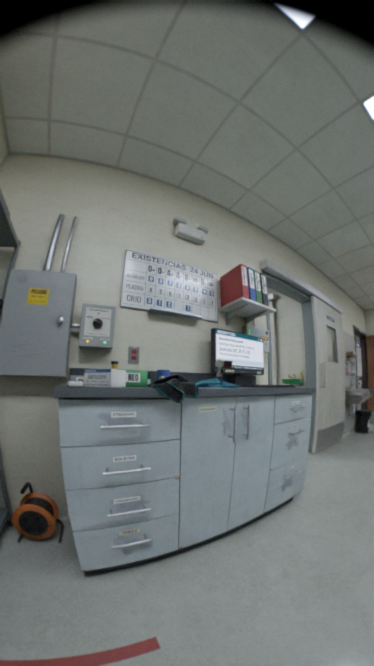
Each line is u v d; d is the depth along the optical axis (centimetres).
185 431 78.6
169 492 74.9
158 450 73.4
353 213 133.2
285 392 104.4
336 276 264.3
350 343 303.1
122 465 67.2
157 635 38.4
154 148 102.0
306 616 38.6
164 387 72.4
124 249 124.8
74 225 103.0
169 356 139.3
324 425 229.8
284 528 96.6
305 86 37.7
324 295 237.9
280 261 206.1
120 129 82.3
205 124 80.4
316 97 42.4
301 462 118.3
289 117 63.2
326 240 188.7
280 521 104.2
